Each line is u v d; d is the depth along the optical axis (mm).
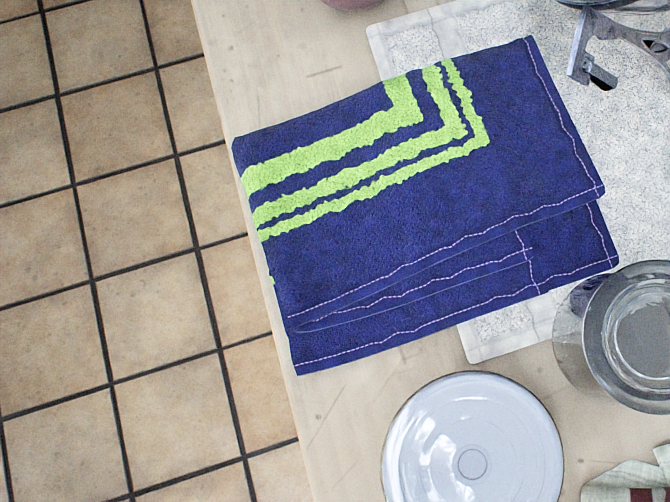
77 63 1397
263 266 424
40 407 1232
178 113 1374
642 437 402
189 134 1363
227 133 445
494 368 411
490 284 412
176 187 1335
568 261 419
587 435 402
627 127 446
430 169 421
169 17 1426
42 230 1310
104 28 1417
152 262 1301
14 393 1234
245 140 427
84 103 1376
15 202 1325
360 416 402
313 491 393
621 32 364
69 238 1307
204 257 1302
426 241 411
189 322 1271
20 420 1223
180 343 1261
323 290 405
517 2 467
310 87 454
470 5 466
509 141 430
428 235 411
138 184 1335
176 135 1362
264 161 422
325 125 432
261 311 1278
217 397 1239
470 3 467
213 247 1307
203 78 1393
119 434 1222
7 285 1283
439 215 414
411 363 410
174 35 1416
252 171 419
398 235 413
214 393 1240
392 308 410
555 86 444
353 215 418
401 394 406
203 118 1372
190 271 1295
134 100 1379
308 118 433
